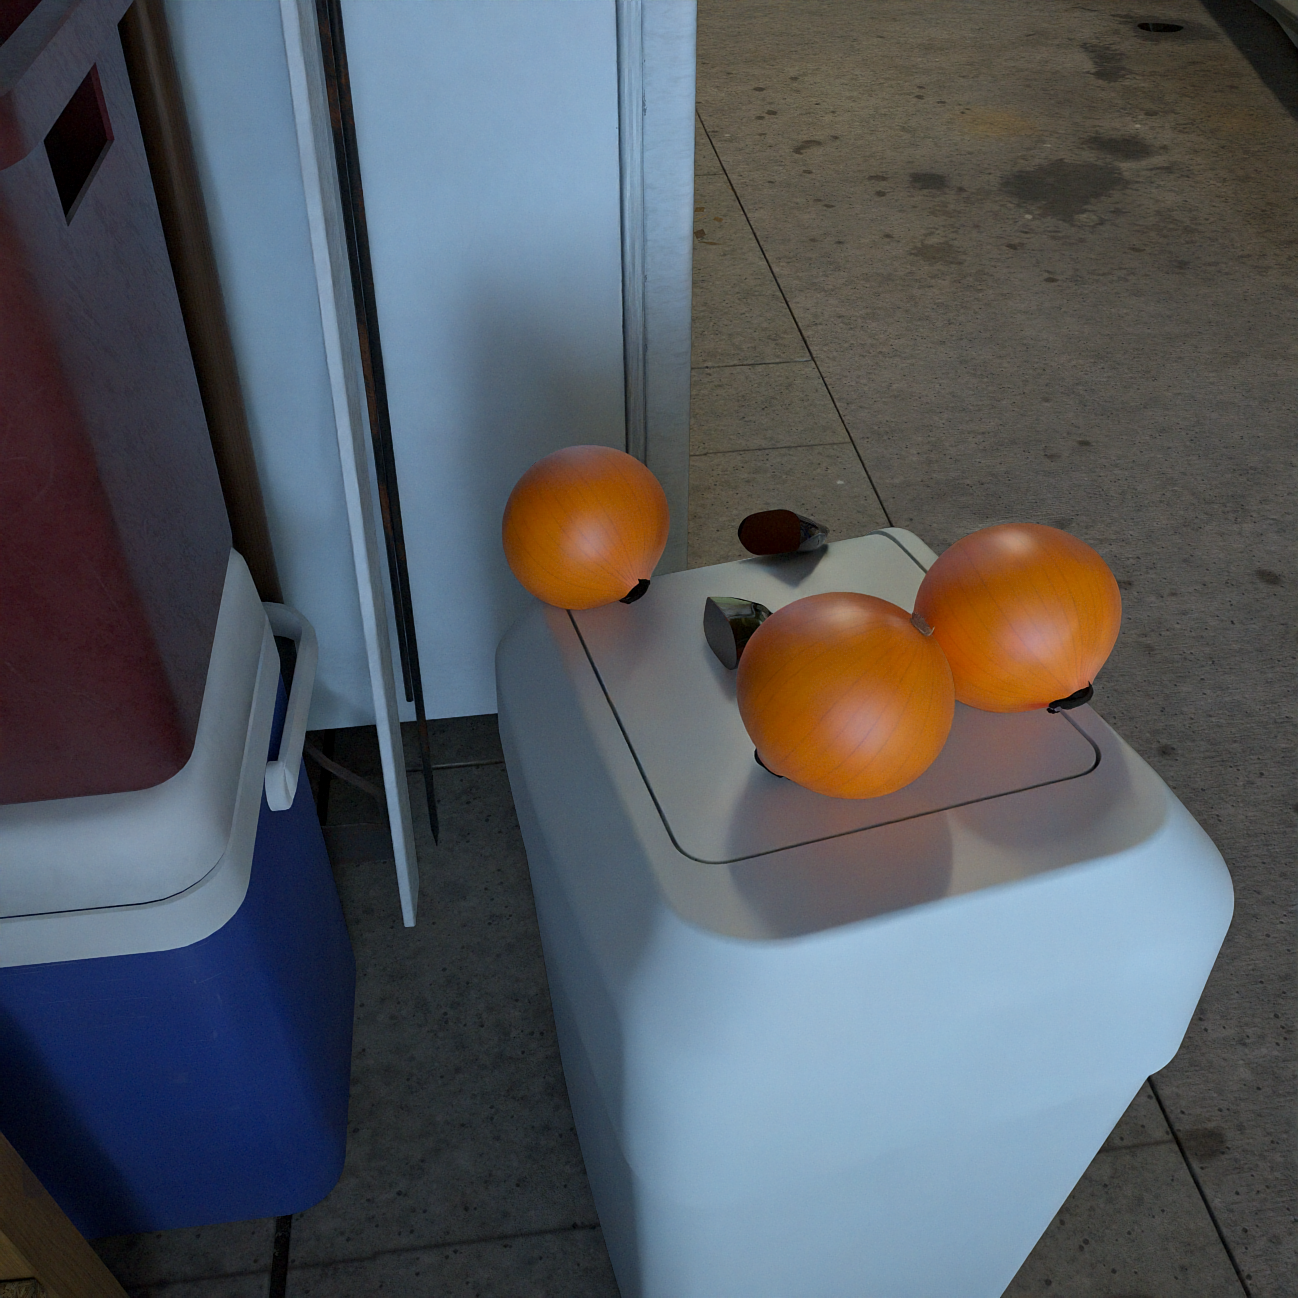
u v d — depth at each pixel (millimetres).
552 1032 894
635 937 419
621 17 713
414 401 859
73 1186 729
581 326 837
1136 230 1954
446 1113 847
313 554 936
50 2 417
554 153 756
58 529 437
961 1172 511
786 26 2840
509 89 728
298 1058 705
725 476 1435
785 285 1813
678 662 530
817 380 1602
